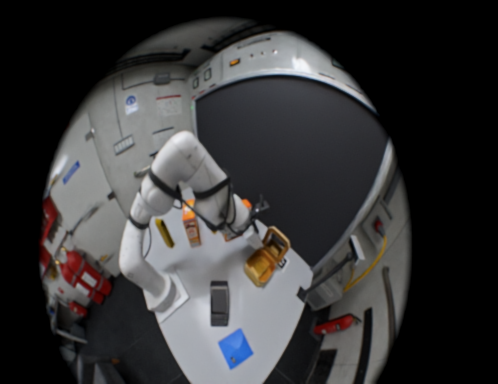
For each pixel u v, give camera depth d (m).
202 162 0.159
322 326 0.655
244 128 0.407
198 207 0.235
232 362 0.239
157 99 0.443
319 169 0.253
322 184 0.272
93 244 0.589
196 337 0.323
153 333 0.794
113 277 1.044
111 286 0.936
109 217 0.715
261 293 0.427
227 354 0.256
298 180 0.359
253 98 0.261
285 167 0.377
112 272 0.978
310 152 0.248
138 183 0.905
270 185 0.496
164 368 0.603
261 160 0.455
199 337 0.324
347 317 0.379
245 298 0.417
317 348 0.625
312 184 0.311
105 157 0.388
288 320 0.350
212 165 0.180
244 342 0.280
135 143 0.607
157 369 0.575
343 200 0.213
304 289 0.422
